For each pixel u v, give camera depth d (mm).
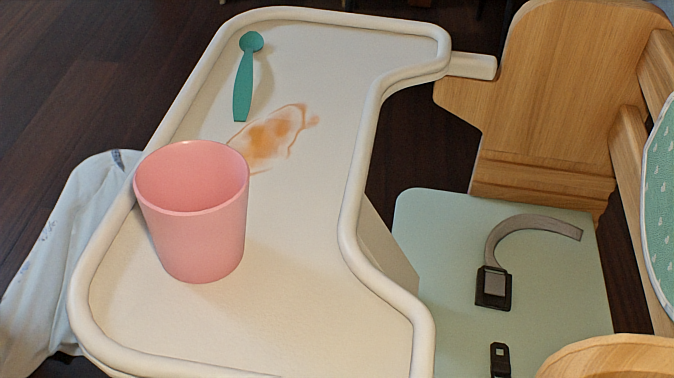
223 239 392
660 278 488
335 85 600
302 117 559
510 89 675
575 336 636
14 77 1870
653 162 535
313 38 663
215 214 371
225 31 639
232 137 534
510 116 697
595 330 642
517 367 606
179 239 381
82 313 381
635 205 583
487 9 2345
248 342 388
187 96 554
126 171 1584
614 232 1519
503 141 720
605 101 666
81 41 2037
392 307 413
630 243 1495
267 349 385
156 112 1778
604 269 1430
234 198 376
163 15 2189
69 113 1755
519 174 747
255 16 671
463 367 604
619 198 1610
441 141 1746
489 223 748
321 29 678
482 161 743
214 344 386
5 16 2133
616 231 1522
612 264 1443
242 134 538
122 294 410
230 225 388
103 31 2090
